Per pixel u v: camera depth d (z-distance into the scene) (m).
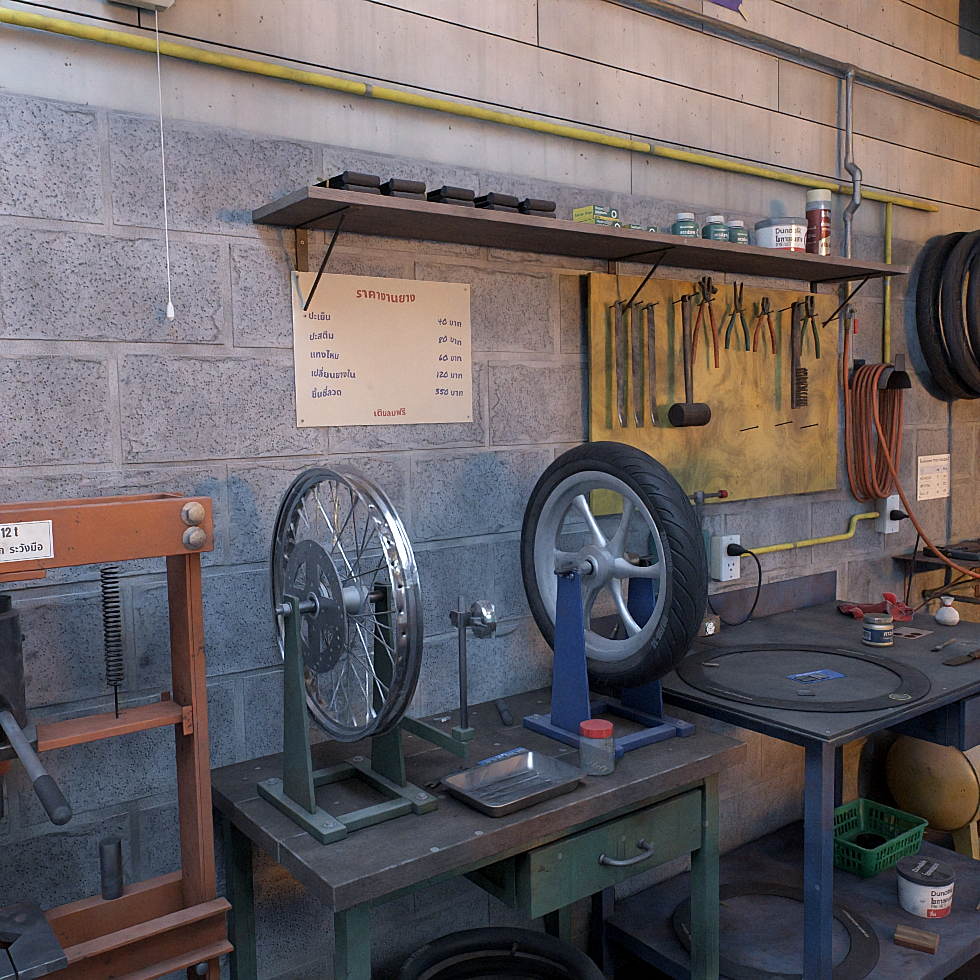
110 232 1.629
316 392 1.868
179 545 1.366
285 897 1.894
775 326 2.664
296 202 1.621
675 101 2.443
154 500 1.354
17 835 1.594
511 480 2.176
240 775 1.749
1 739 1.247
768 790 2.821
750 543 2.704
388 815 1.539
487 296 2.107
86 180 1.599
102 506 1.299
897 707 1.903
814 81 2.782
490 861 1.553
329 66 1.865
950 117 3.239
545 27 2.178
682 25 2.445
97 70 1.611
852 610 2.692
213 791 1.704
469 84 2.063
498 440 2.149
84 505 1.298
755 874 2.556
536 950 2.018
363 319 1.921
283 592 1.754
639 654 1.810
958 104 3.181
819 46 2.788
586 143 2.271
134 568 1.682
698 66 2.486
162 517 1.349
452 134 2.044
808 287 2.800
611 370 2.298
